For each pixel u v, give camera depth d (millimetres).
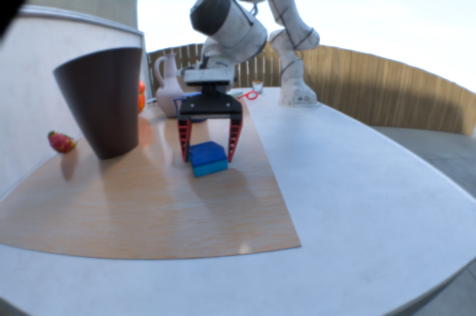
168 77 669
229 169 359
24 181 330
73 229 208
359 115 3946
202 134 539
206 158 339
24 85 312
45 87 428
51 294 117
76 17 454
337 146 462
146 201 275
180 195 290
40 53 342
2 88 205
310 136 520
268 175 340
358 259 190
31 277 122
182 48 2752
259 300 157
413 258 180
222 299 157
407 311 377
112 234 212
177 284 166
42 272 135
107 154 410
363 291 157
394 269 173
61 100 544
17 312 183
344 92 3622
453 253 173
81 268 160
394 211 253
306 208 267
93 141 374
